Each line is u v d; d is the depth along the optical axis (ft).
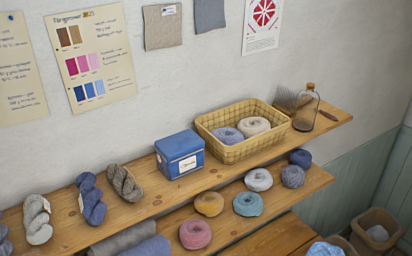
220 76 3.836
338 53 4.898
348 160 6.864
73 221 2.994
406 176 7.809
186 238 3.932
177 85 3.558
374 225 7.961
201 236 3.931
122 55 3.042
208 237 3.979
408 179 7.791
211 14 3.348
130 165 3.611
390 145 7.729
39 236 2.665
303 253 5.639
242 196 4.485
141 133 3.596
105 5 2.756
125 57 3.067
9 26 2.455
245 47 3.823
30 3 2.465
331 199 7.341
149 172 3.517
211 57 3.632
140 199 3.204
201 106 3.894
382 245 6.981
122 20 2.892
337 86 5.307
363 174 7.671
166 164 3.302
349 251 6.948
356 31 4.883
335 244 7.155
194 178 3.438
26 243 2.811
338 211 7.911
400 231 7.216
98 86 3.059
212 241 4.091
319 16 4.285
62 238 2.847
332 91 5.296
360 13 4.730
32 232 2.691
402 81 6.489
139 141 3.633
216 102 3.999
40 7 2.512
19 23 2.480
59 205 3.151
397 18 5.319
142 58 3.178
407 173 7.764
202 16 3.298
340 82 5.300
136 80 3.254
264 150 3.810
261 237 5.902
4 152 2.879
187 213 4.453
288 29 4.086
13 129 2.828
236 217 4.394
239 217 4.393
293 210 6.559
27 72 2.670
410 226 8.143
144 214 3.065
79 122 3.131
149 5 2.969
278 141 3.868
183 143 3.372
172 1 3.072
